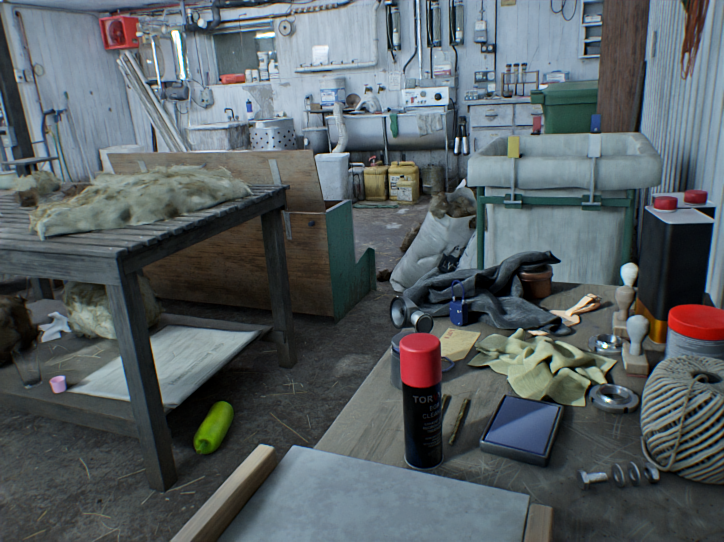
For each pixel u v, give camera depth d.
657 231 0.826
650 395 0.585
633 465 0.564
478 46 5.711
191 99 7.221
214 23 6.454
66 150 6.762
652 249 0.848
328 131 6.042
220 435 1.939
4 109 3.387
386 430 0.682
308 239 2.800
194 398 2.300
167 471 1.767
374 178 5.689
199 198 1.930
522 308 0.944
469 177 1.492
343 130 5.825
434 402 0.586
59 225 1.665
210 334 2.397
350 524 0.433
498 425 0.655
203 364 2.133
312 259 2.828
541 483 0.578
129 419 1.820
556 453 0.621
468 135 5.484
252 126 6.155
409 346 0.573
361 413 0.720
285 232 2.839
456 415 0.703
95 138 7.144
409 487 0.468
